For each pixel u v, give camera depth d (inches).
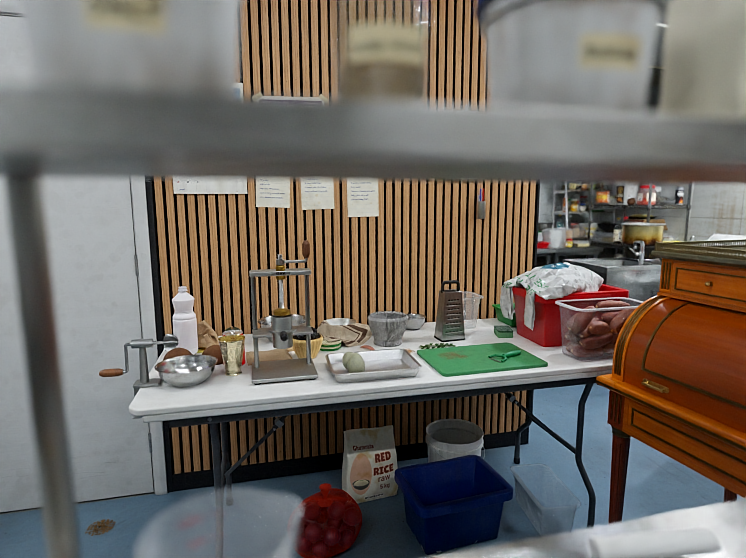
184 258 83.79
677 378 53.41
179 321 71.15
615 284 136.28
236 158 9.61
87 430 84.10
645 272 138.16
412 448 99.68
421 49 13.00
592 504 75.92
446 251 95.34
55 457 16.54
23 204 15.20
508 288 82.27
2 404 80.30
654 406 54.60
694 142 11.89
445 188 93.42
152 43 10.73
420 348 76.61
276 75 83.14
